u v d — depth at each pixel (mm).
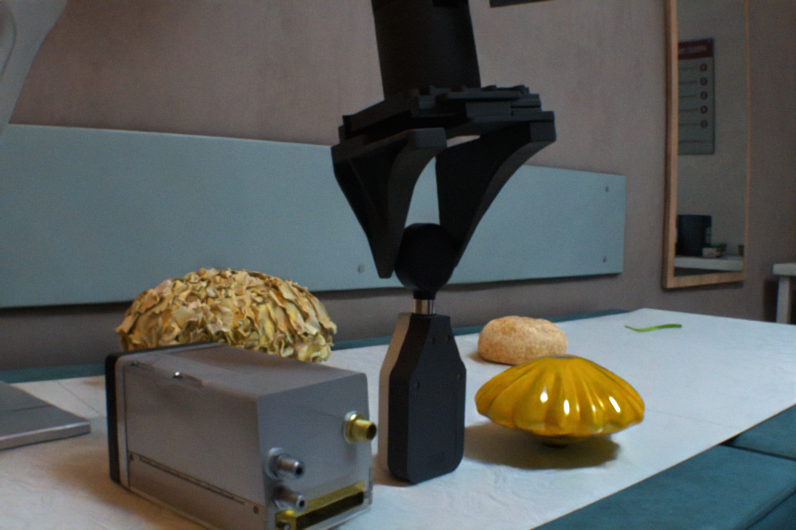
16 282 750
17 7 446
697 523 385
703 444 531
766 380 749
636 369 816
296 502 338
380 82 1070
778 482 446
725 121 1760
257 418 343
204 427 368
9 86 476
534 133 404
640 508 412
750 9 1891
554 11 1319
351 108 1040
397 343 465
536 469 484
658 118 1573
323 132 1012
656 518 396
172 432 385
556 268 1343
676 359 875
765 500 422
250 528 350
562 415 476
